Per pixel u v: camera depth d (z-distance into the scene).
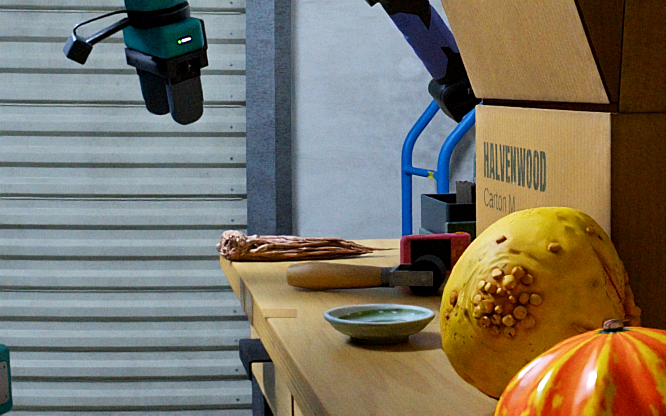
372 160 3.123
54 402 2.820
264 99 2.976
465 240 1.528
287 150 3.064
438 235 1.518
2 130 2.830
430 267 1.364
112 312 2.874
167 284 2.914
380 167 3.128
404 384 0.951
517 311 0.815
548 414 0.539
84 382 2.856
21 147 2.850
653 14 0.925
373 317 1.162
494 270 0.834
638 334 0.569
